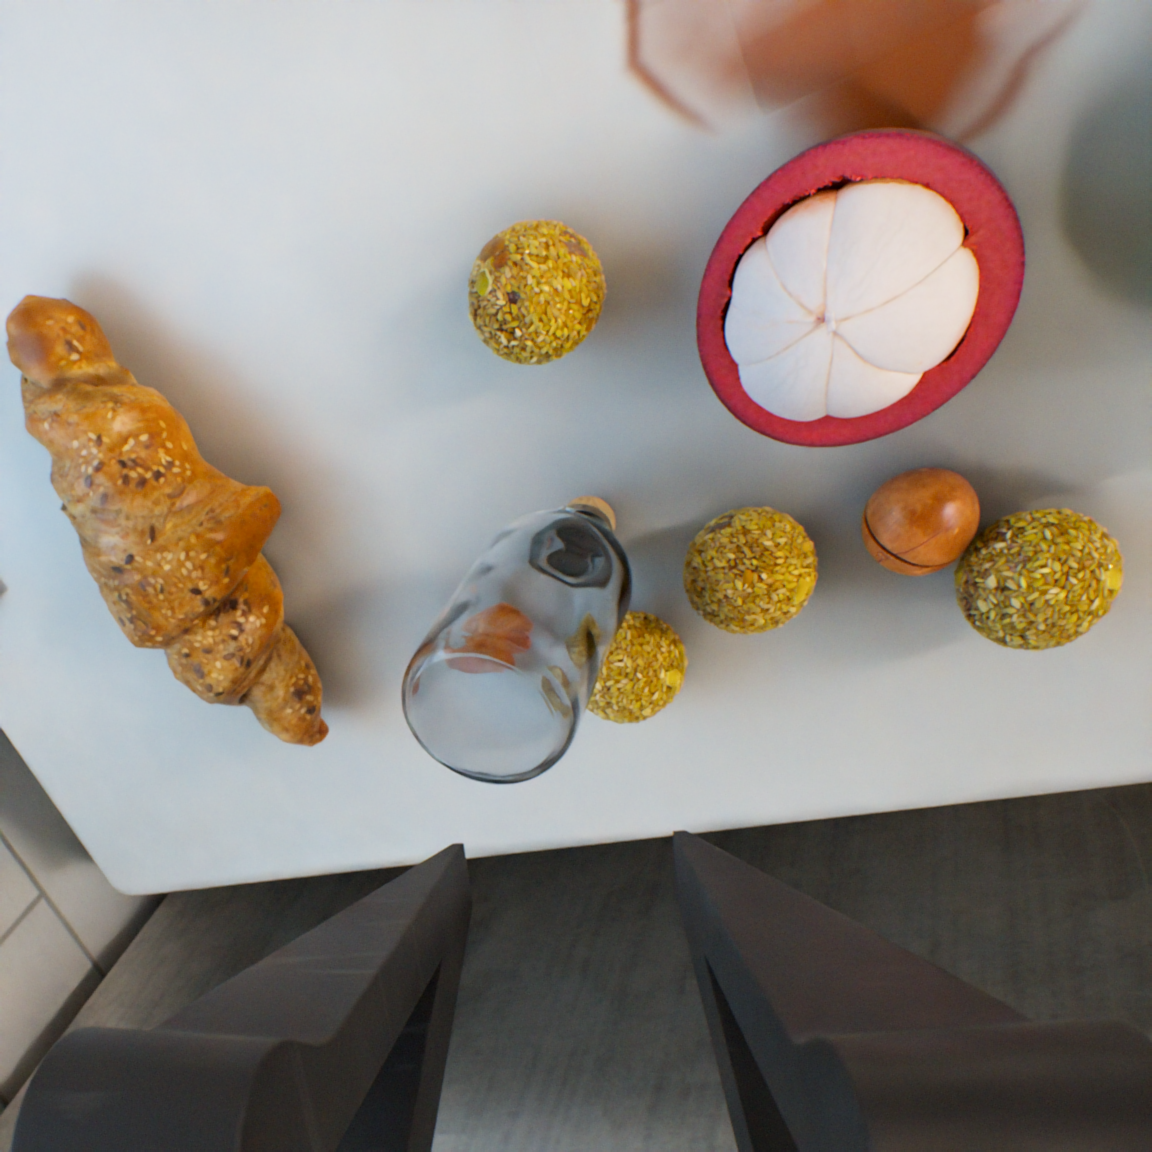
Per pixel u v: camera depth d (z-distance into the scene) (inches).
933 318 8.27
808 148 8.51
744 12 8.96
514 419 11.79
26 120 12.16
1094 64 8.27
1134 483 9.73
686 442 11.17
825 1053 3.04
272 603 13.71
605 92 9.70
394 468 12.75
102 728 17.71
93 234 12.63
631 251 10.35
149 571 12.79
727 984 4.48
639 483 11.62
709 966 4.95
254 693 14.26
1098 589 9.38
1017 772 11.72
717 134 9.53
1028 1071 2.75
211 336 12.75
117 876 19.98
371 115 10.62
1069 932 14.18
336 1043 3.93
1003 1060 2.79
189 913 25.88
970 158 8.00
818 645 11.83
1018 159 8.77
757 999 3.90
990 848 15.99
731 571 10.51
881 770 12.37
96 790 18.74
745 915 4.44
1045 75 8.42
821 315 8.41
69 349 12.55
